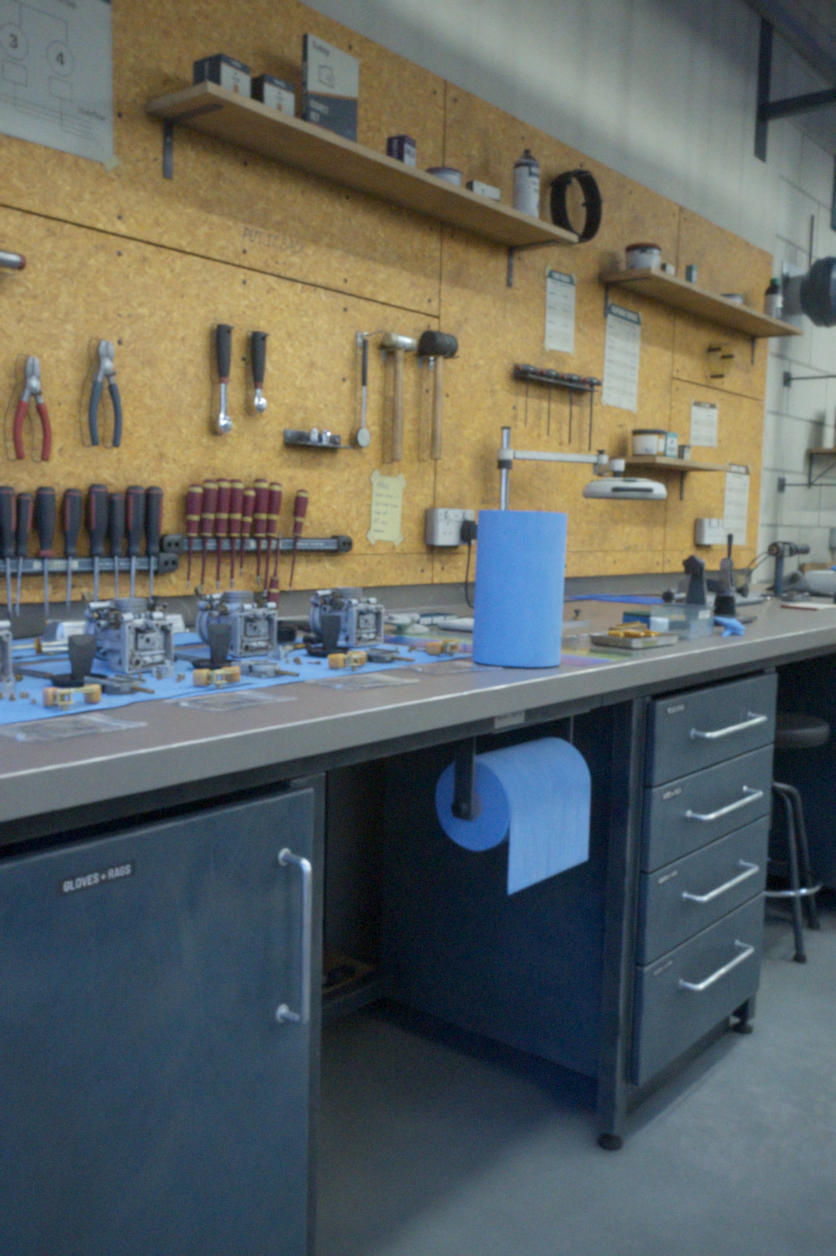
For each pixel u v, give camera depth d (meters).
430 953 2.249
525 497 2.975
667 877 1.979
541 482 3.030
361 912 2.633
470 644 1.921
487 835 1.598
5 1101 0.965
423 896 2.252
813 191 4.509
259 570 2.200
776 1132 2.032
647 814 1.918
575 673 1.602
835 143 4.659
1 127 1.735
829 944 2.959
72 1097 1.019
